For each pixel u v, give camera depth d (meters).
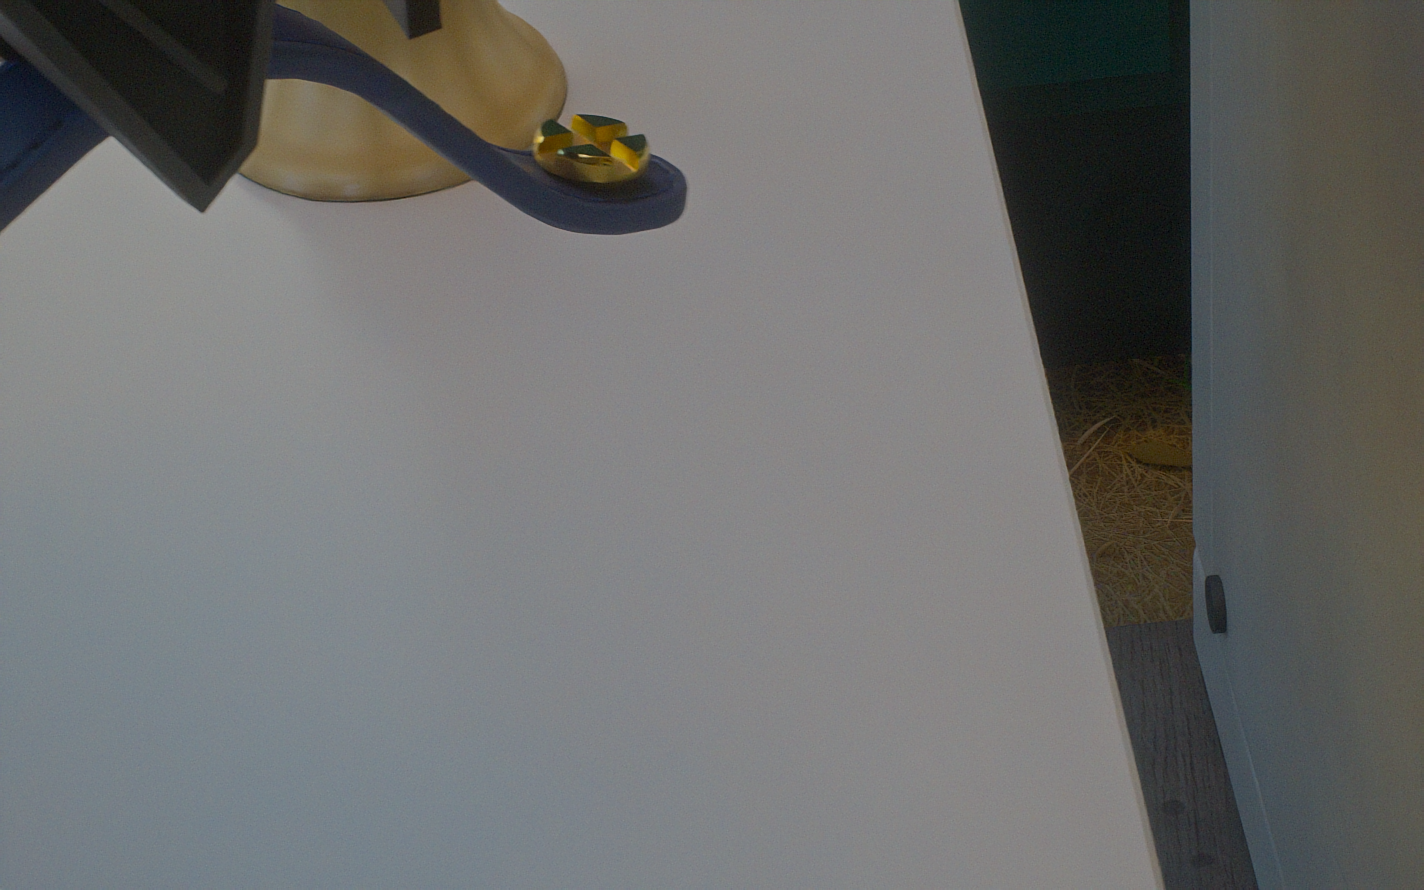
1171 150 1.829
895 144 0.764
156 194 0.774
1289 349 1.349
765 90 0.787
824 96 0.783
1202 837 1.683
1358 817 1.303
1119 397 1.990
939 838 0.586
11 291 0.747
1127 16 1.783
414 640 0.641
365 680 0.633
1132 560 1.873
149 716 0.630
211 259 0.751
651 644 0.634
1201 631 1.709
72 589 0.662
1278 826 1.515
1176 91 1.809
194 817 0.607
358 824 0.602
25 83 0.422
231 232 0.759
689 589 0.646
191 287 0.743
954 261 0.725
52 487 0.689
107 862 0.600
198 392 0.711
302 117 0.766
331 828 0.602
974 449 0.673
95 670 0.642
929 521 0.656
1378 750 1.245
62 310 0.740
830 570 0.647
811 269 0.727
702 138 0.773
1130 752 0.601
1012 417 0.680
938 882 0.578
